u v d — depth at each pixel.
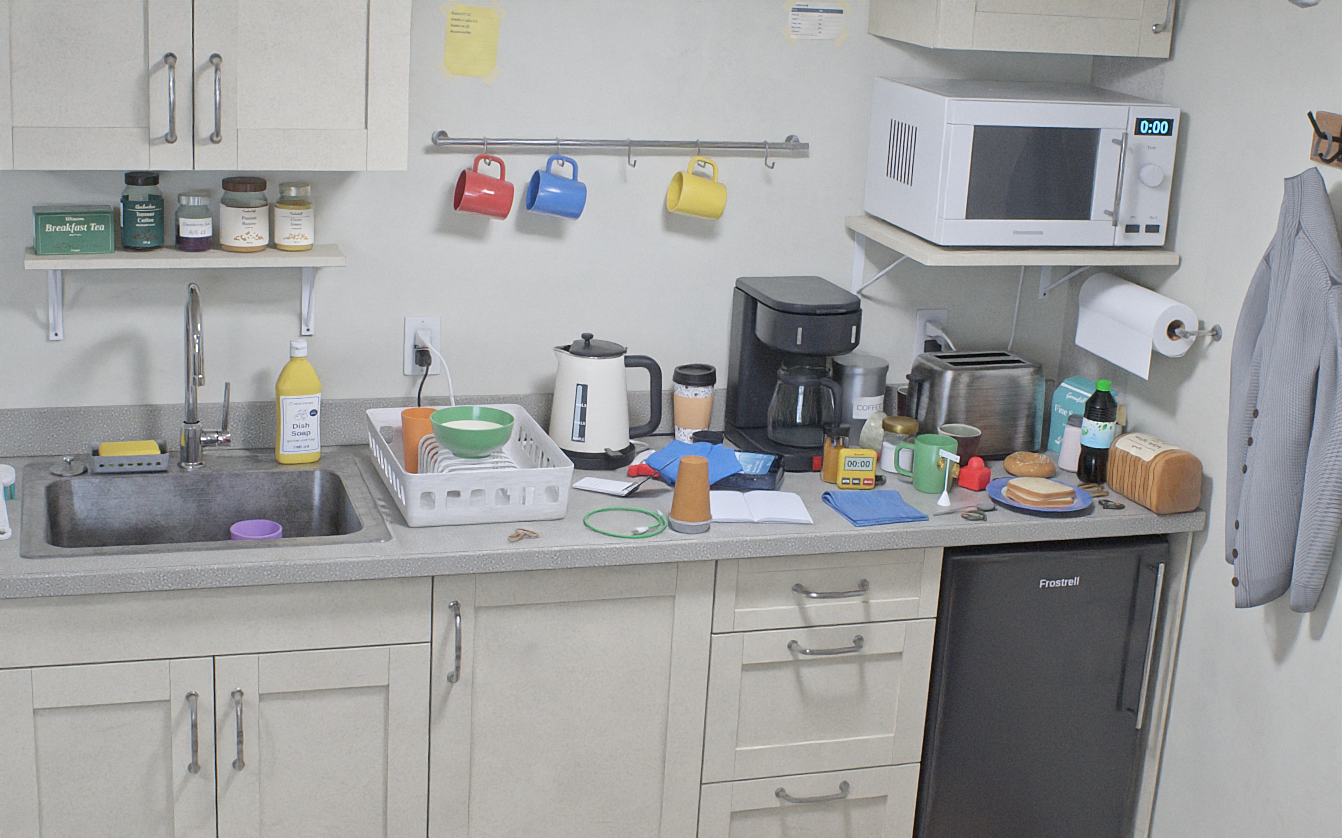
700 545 3.196
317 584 3.049
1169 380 3.632
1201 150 3.499
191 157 3.067
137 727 3.034
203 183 3.400
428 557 3.055
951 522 3.358
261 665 3.060
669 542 3.179
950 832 3.594
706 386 3.670
